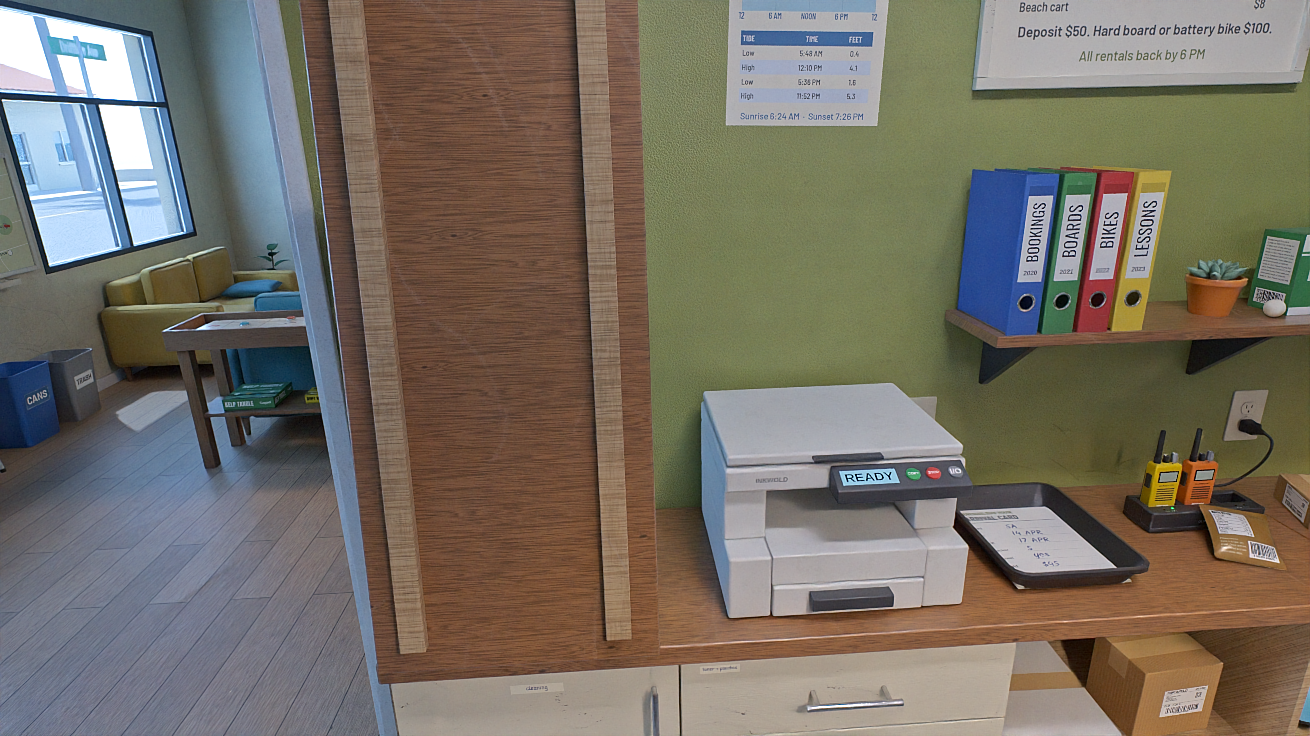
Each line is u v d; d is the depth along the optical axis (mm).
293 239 1421
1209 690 1516
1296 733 1534
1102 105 1447
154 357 5448
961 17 1379
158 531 3413
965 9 1375
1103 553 1427
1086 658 1761
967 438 1658
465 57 988
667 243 1474
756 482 1240
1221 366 1645
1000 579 1371
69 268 5110
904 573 1265
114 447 4362
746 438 1299
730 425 1358
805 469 1240
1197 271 1451
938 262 1525
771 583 1292
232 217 7248
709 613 1294
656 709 1222
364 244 1007
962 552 1260
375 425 1057
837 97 1407
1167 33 1405
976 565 1415
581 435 1100
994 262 1385
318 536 3338
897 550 1250
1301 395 1682
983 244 1424
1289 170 1514
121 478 3959
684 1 1338
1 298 4540
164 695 2404
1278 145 1496
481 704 1248
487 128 1007
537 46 991
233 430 4303
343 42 956
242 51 6796
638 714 1278
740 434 1317
